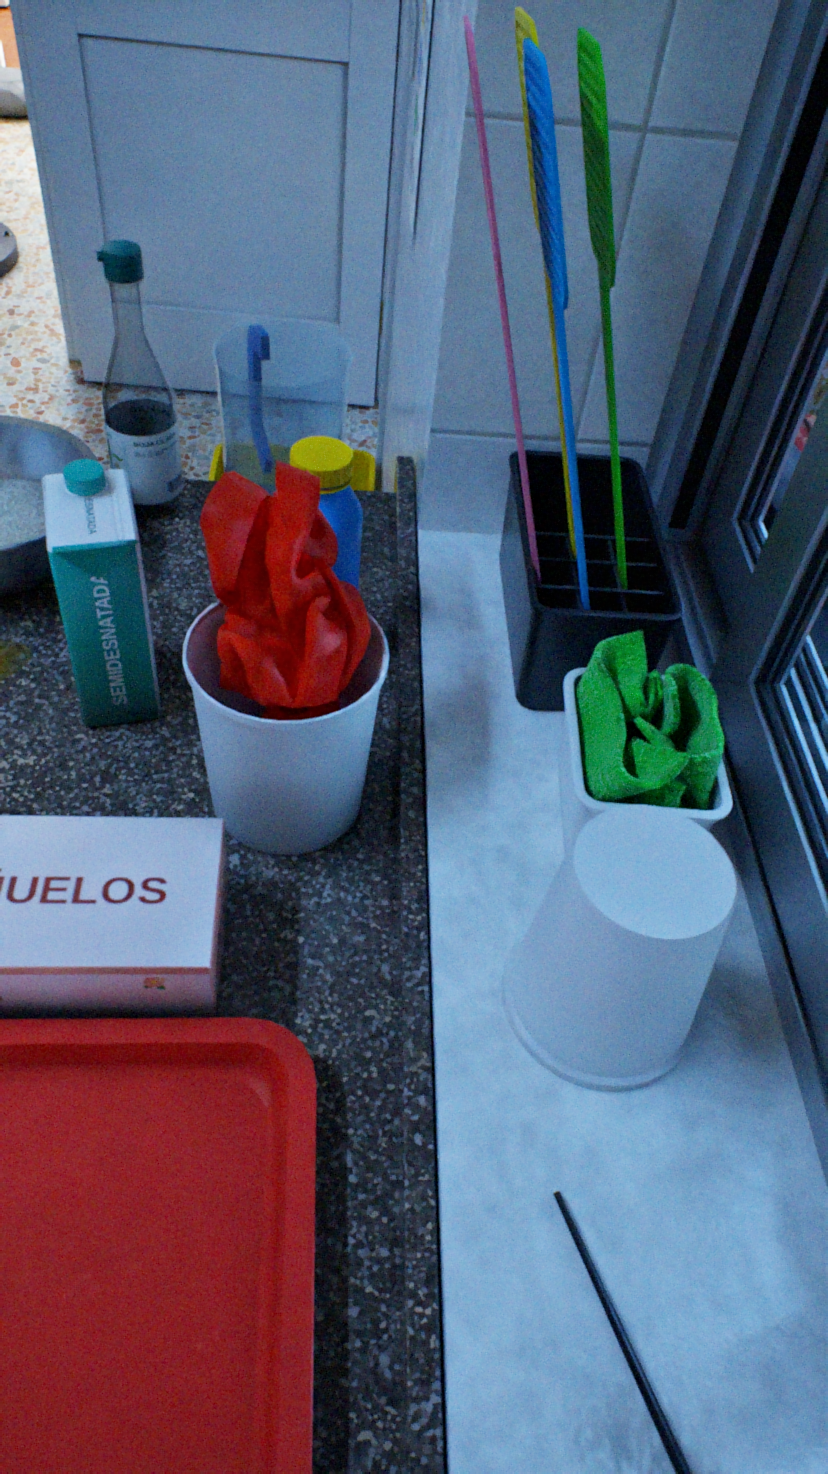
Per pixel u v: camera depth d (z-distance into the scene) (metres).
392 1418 0.539
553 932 0.579
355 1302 0.575
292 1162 0.596
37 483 1.014
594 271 0.809
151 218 2.597
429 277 0.997
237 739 0.678
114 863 0.669
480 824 0.749
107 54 2.339
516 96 0.719
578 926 0.553
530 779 0.783
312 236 2.623
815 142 0.731
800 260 0.778
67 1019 0.643
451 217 0.788
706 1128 0.609
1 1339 0.545
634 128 0.735
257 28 2.286
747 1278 0.555
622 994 0.560
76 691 0.872
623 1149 0.596
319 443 0.795
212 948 0.634
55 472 1.009
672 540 0.979
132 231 2.621
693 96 0.721
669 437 0.925
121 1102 0.635
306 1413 0.514
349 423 2.892
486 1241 0.556
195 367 2.873
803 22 0.695
